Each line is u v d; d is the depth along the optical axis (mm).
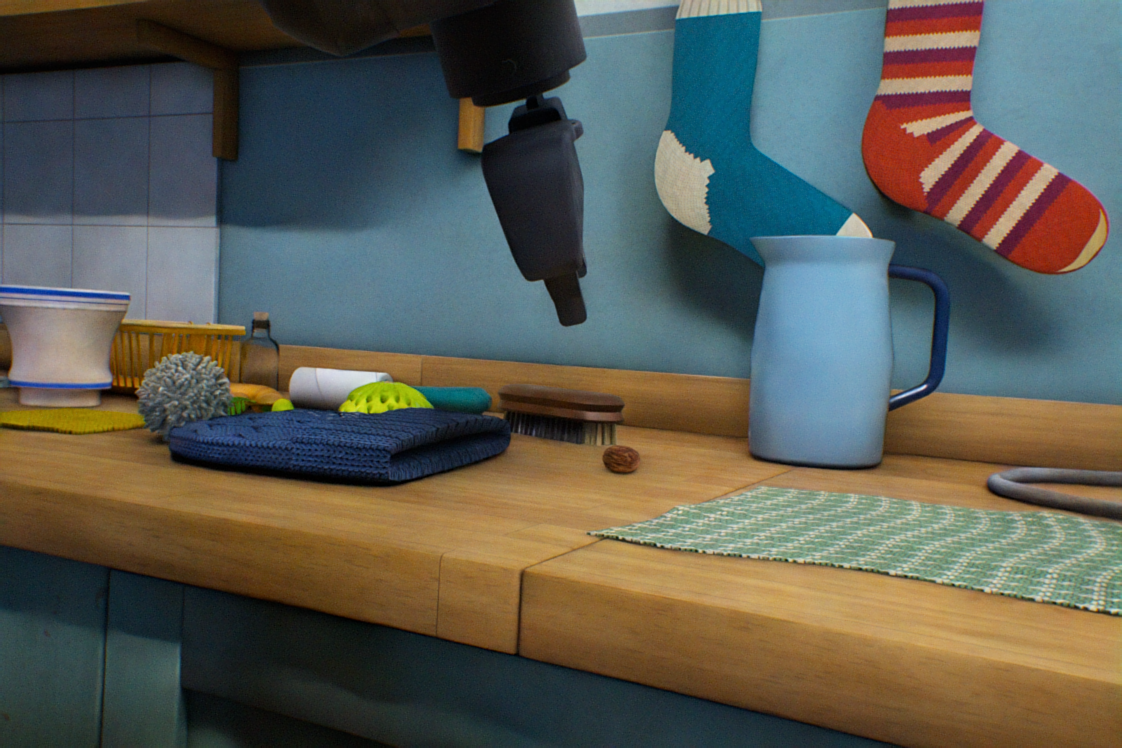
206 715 558
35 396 1007
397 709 490
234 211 1408
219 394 794
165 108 1446
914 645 369
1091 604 434
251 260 1397
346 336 1327
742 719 411
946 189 920
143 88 1464
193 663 551
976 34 910
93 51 1444
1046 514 652
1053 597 442
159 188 1457
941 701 365
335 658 506
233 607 537
